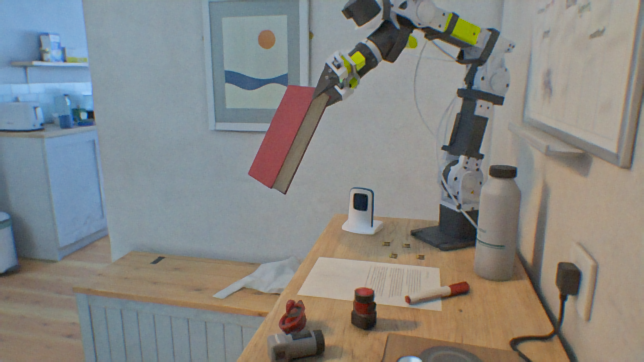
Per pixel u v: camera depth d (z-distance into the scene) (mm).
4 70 3145
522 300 794
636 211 501
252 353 647
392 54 925
